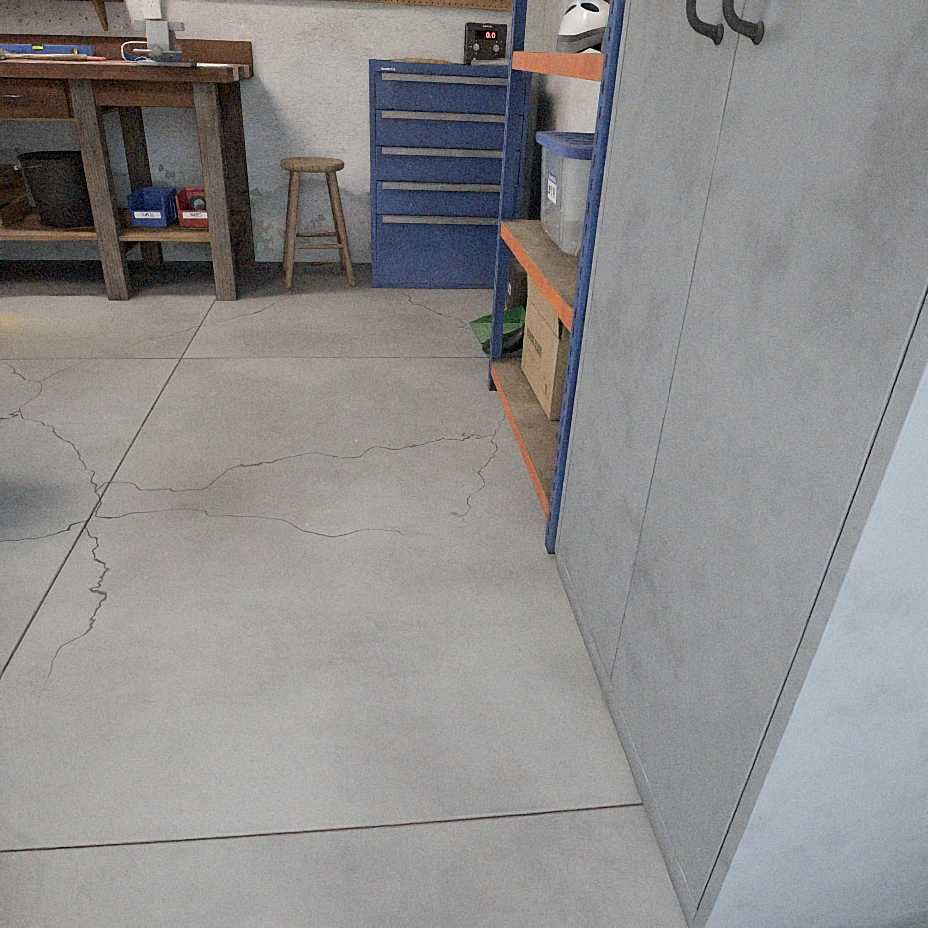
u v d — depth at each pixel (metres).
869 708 0.682
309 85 3.261
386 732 1.172
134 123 3.158
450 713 1.213
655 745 1.006
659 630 0.986
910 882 0.866
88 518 1.648
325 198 3.512
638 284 1.039
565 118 2.942
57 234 2.871
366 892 0.945
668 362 0.940
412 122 2.983
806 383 0.641
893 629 0.630
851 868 0.829
